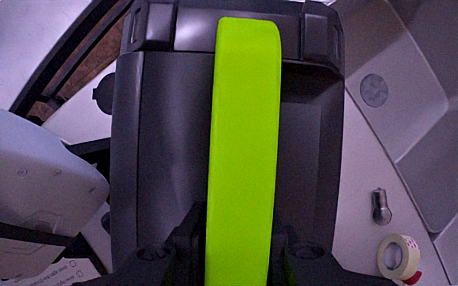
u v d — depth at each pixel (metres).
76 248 0.195
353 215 0.274
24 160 0.095
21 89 0.293
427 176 0.403
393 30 0.516
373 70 0.515
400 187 0.277
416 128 0.526
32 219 0.113
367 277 0.053
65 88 1.106
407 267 0.223
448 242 0.286
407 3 0.466
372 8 0.512
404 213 0.279
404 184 0.278
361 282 0.051
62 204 0.128
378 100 0.517
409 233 0.280
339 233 0.273
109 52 1.116
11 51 0.290
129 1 0.917
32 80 0.301
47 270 0.248
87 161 0.156
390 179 0.276
